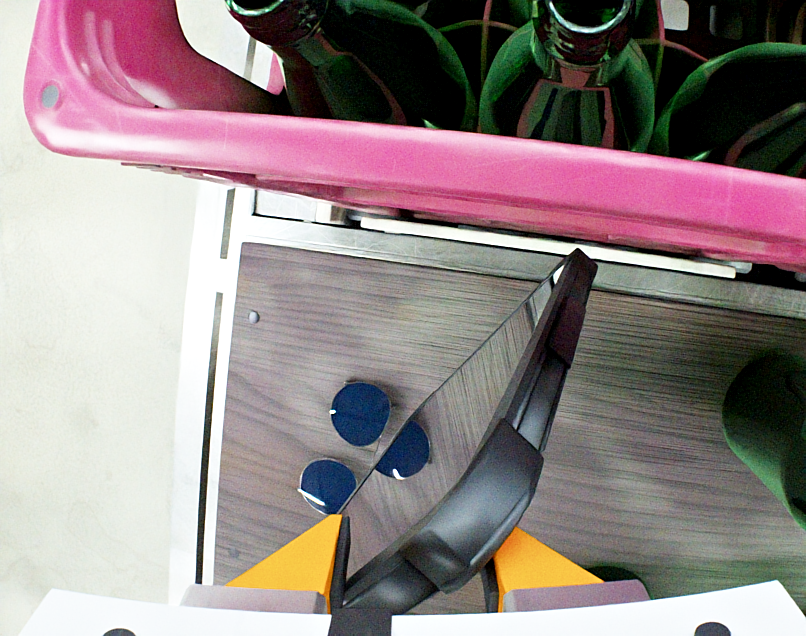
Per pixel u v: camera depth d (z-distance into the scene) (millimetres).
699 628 89
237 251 1239
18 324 1360
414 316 514
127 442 1305
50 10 169
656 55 336
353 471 516
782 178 131
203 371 1261
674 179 136
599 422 486
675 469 474
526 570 131
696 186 135
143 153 163
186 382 1270
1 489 1393
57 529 1358
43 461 1358
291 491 540
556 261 493
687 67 359
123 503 1313
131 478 1306
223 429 551
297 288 534
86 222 1312
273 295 538
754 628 88
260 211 546
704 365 469
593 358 486
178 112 161
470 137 145
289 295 535
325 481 520
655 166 137
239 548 552
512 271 501
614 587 116
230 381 548
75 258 1320
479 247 505
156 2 214
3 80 1361
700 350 469
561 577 127
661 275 477
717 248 292
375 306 520
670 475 475
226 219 1255
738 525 464
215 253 1249
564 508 493
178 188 1263
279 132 154
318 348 531
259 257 540
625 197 138
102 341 1310
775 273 572
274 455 542
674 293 476
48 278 1338
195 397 1266
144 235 1282
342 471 516
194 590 118
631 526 482
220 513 555
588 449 488
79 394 1328
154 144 161
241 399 547
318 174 154
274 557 139
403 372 517
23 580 1394
